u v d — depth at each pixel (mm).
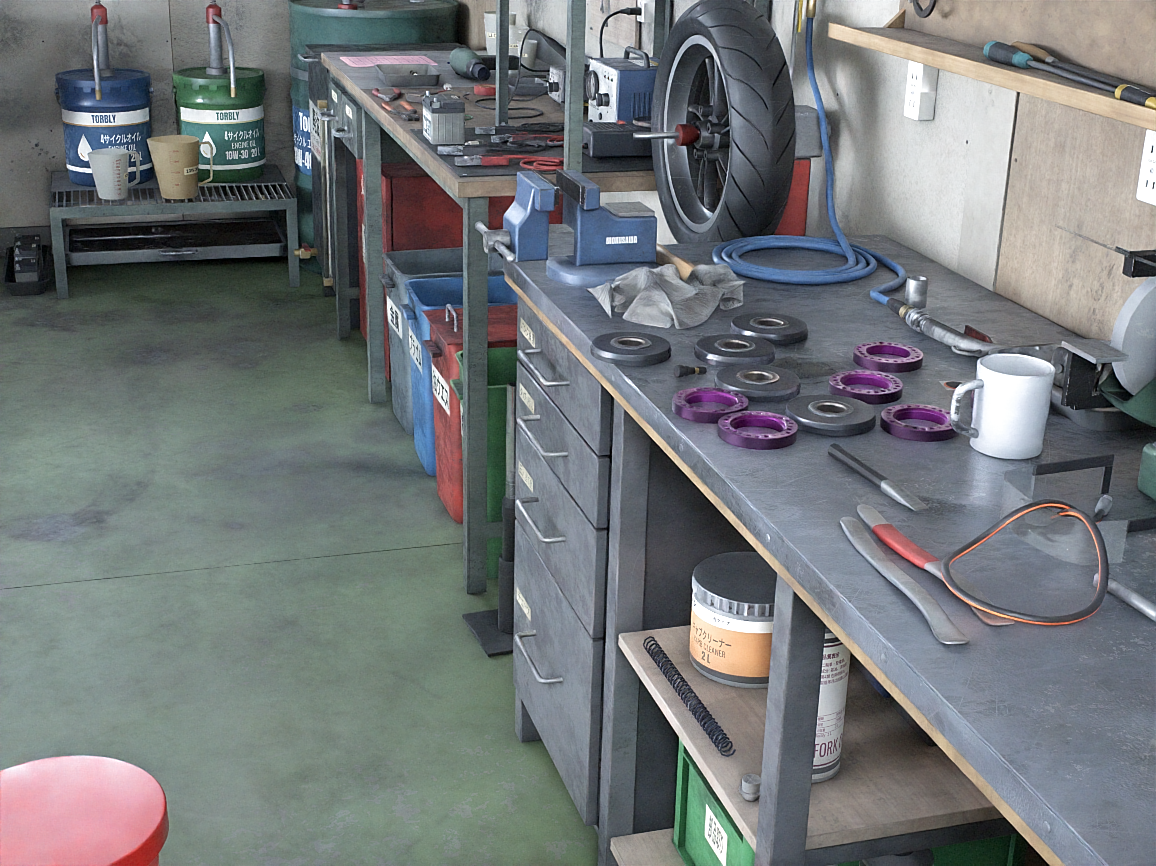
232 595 3173
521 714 2667
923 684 1219
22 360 4513
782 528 1476
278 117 5690
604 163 3072
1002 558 1426
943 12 2315
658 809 2273
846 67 2679
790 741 1580
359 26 5103
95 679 2849
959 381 1891
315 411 4183
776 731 1584
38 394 4250
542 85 3930
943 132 2387
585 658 2184
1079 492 1577
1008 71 1944
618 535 2049
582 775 2249
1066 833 1044
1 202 5518
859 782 1782
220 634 3019
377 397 4248
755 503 1530
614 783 2185
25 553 3330
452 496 3514
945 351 2003
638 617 2101
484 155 3035
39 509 3543
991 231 2273
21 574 3237
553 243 2250
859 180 2665
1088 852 1021
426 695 2827
